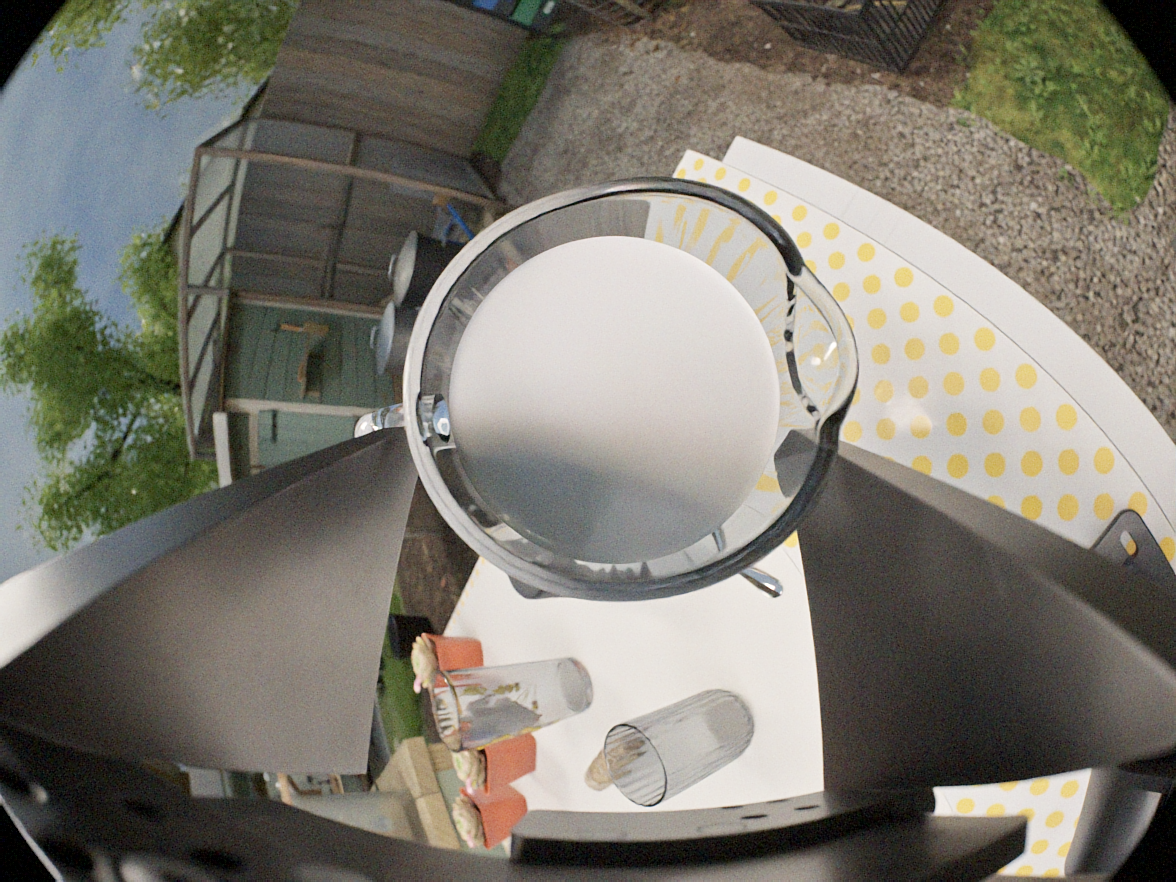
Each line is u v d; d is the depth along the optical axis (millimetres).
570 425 110
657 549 108
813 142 1005
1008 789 138
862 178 902
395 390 2391
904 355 239
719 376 108
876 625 59
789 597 297
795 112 1039
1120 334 431
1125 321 416
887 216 244
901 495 56
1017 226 599
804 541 89
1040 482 166
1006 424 185
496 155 2864
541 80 2424
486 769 539
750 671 315
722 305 108
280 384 2007
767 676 303
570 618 513
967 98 618
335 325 2532
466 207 2854
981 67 555
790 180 306
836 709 66
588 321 111
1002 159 591
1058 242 524
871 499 64
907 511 54
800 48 985
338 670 65
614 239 110
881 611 58
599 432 110
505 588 649
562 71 2201
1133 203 336
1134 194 327
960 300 206
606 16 1639
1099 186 402
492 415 112
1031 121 498
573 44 2127
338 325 2546
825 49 889
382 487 86
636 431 109
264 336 2172
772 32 1056
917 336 232
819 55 937
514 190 2550
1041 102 456
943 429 218
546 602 556
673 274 109
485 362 113
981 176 646
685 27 1384
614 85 1770
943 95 668
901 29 630
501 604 658
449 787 744
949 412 215
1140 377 398
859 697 59
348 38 2226
